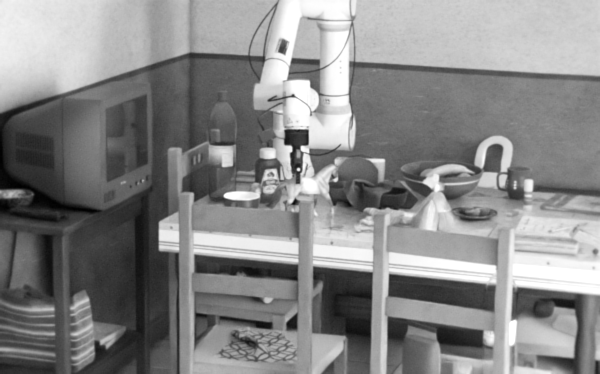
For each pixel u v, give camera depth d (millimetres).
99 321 5446
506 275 3875
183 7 5930
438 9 5686
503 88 5671
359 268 4425
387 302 4042
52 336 4569
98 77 5282
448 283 4403
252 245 4513
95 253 5371
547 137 5657
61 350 4424
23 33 4763
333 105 4983
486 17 5637
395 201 4697
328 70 4957
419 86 5767
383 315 4045
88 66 5203
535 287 4275
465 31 5672
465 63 5696
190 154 4903
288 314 4794
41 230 4352
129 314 5684
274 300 4896
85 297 4637
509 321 3917
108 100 4482
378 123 5846
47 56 4922
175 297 4879
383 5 5747
